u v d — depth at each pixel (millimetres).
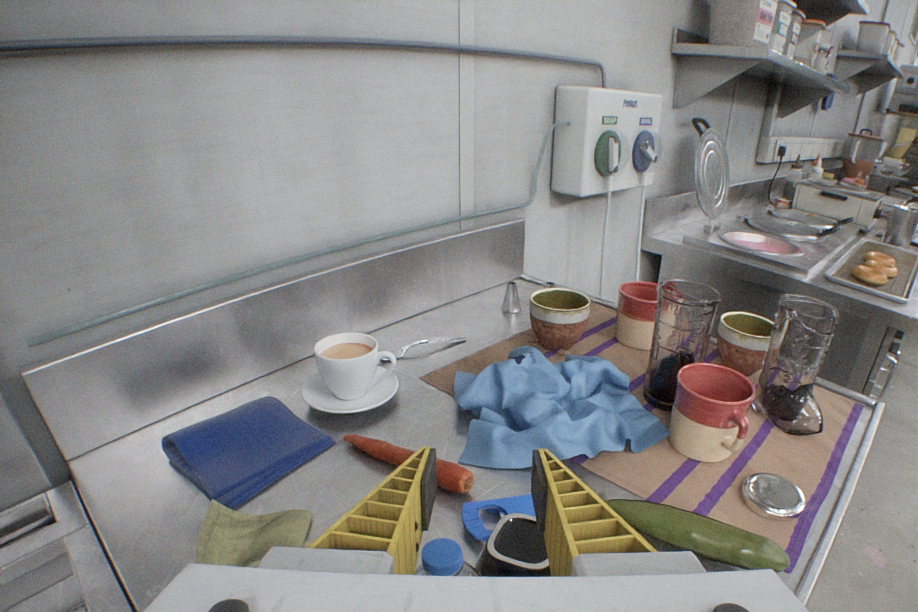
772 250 1387
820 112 2349
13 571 418
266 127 586
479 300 950
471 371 730
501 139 888
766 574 88
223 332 638
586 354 784
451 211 877
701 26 1216
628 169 1079
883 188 2733
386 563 101
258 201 621
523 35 817
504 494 529
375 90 672
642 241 1413
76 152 448
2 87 381
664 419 647
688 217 1556
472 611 78
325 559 100
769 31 1088
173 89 490
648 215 1366
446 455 578
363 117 678
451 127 797
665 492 536
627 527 127
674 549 472
